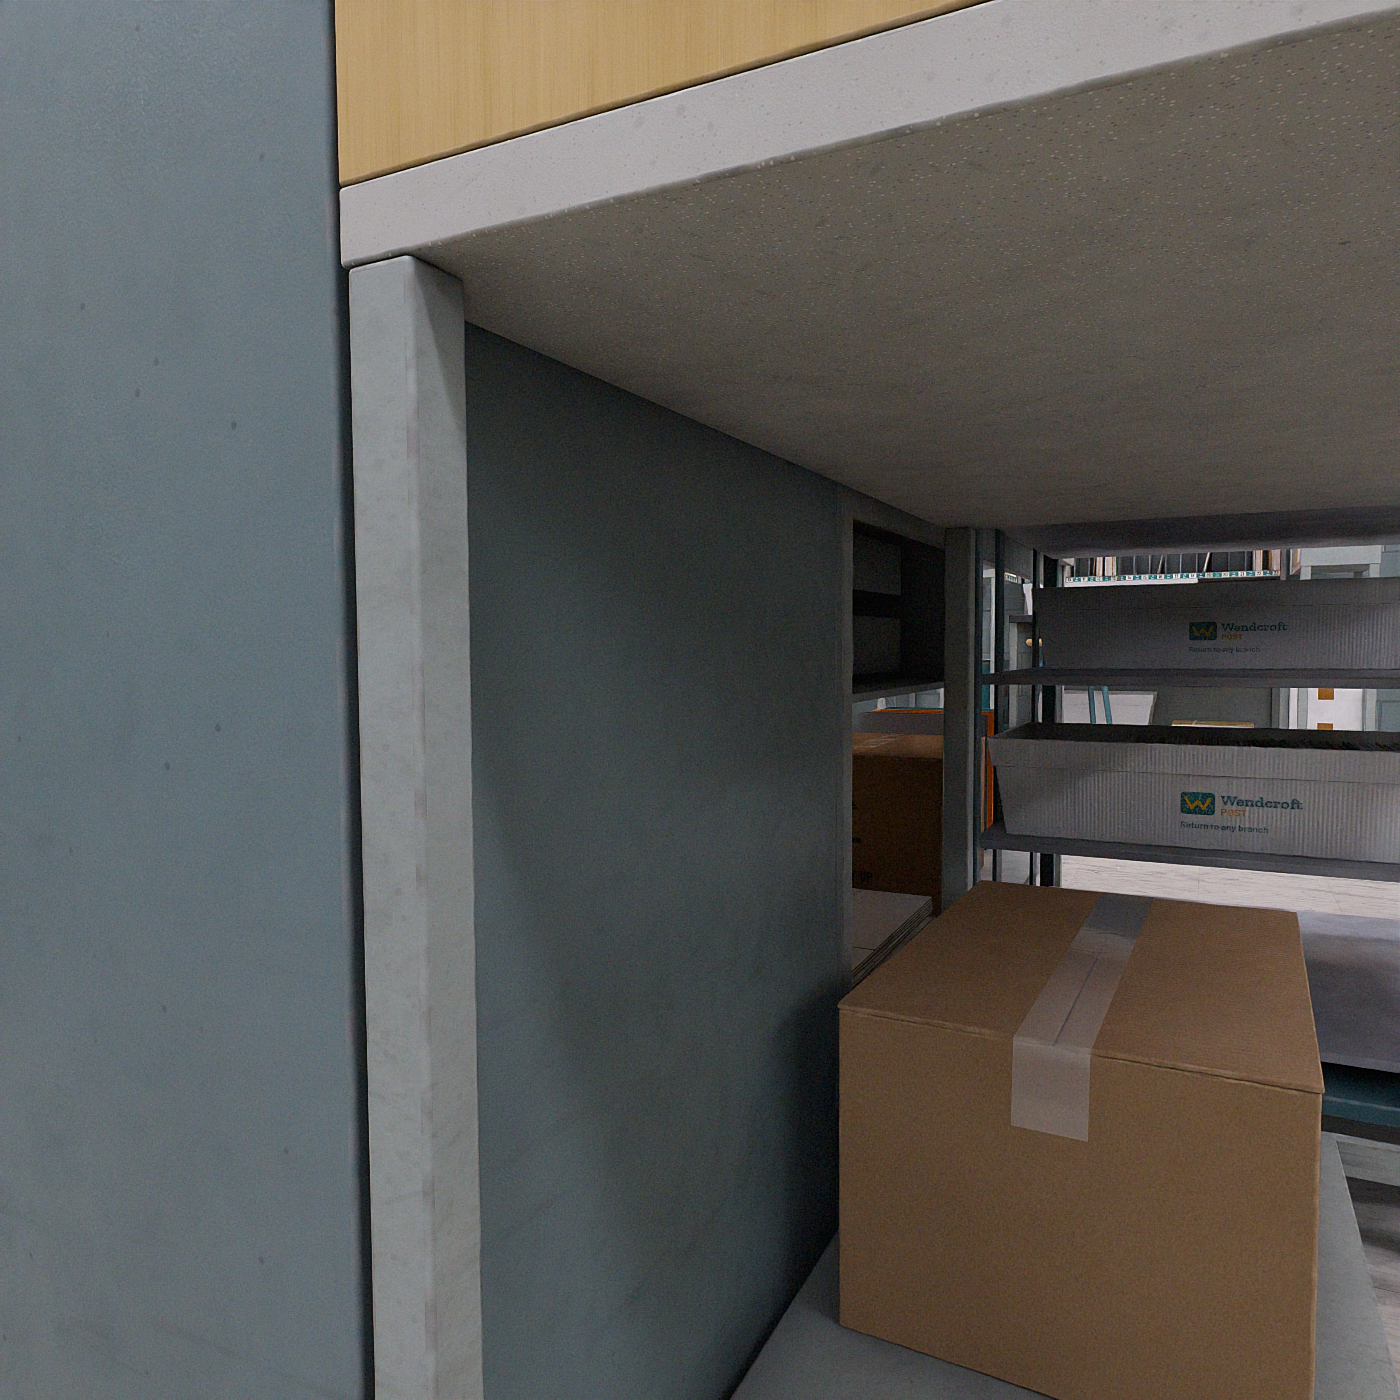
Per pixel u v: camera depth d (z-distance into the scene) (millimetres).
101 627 435
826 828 849
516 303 397
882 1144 717
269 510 385
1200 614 1466
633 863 564
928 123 264
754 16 284
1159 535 1455
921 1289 708
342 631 373
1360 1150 1012
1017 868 1995
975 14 257
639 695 567
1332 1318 745
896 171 289
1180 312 413
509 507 459
